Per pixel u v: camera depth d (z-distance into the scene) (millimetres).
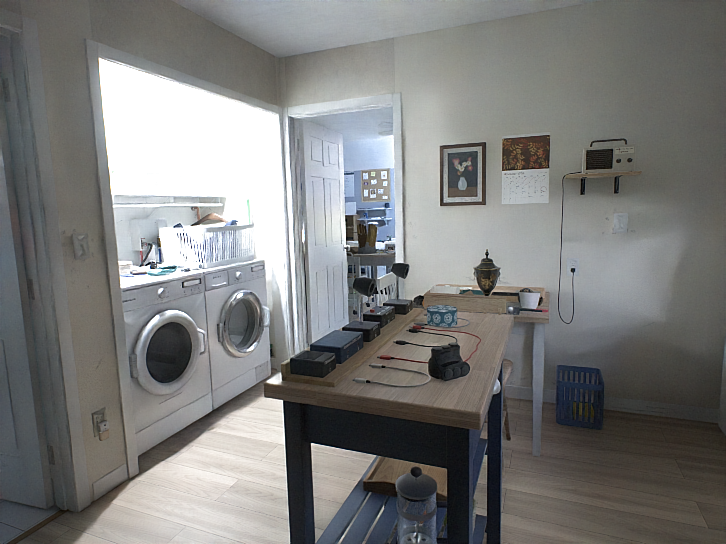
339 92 3315
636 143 2664
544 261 2937
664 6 2531
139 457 2493
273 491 2155
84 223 2052
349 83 3278
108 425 2153
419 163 3161
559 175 2840
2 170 1862
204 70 2732
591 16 2667
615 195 2739
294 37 3066
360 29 2962
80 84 2019
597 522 1883
